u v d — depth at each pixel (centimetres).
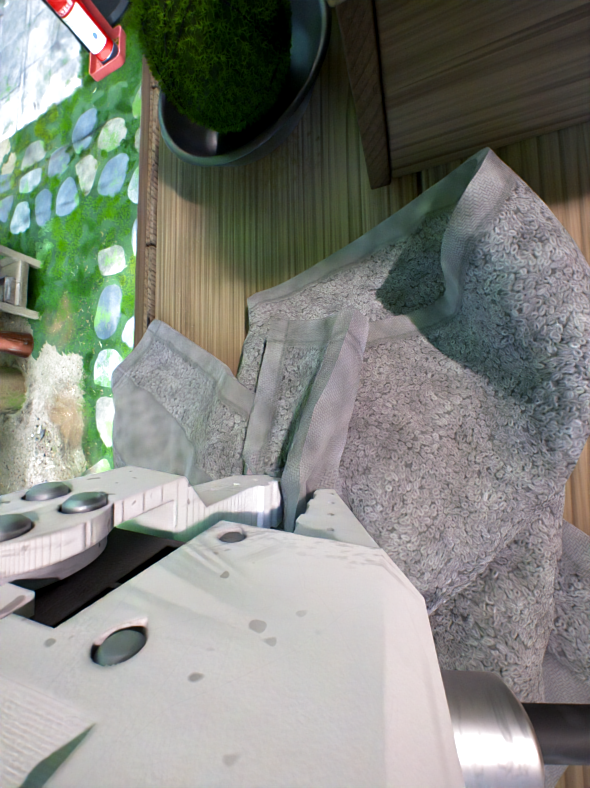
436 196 12.2
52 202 172.5
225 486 9.1
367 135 11.9
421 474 9.8
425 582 9.0
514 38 9.0
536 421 9.3
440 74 9.9
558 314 8.3
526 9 8.3
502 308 9.1
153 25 12.6
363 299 13.9
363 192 15.0
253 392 13.2
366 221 14.8
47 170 177.1
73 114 171.1
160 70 14.1
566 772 10.6
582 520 11.0
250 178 17.7
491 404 10.4
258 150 15.5
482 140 12.4
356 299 14.0
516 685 9.0
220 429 13.0
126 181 148.9
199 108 15.0
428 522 9.3
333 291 14.5
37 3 197.4
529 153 12.4
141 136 21.8
